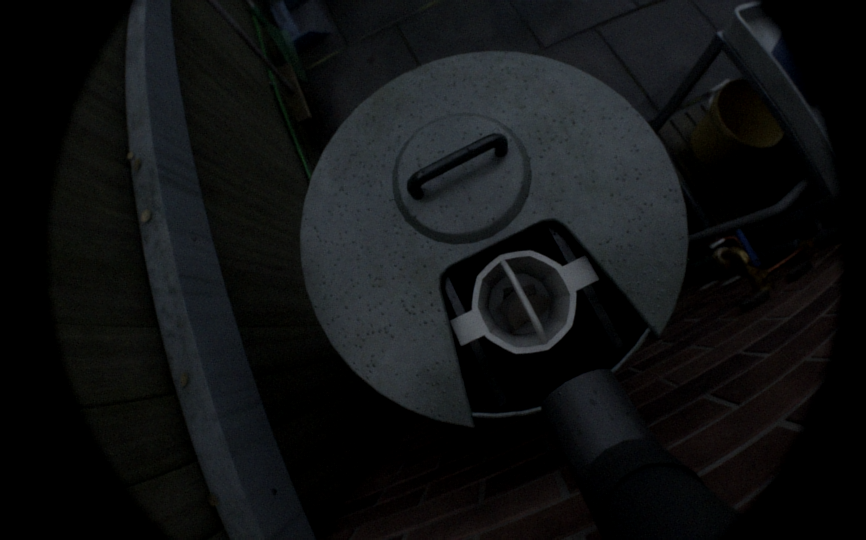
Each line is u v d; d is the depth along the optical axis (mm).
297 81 1496
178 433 440
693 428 368
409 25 1878
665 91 1588
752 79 760
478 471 562
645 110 1587
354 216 430
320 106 1862
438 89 446
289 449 636
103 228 460
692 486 164
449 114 436
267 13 2079
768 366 395
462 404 371
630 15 1691
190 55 938
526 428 668
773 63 671
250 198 945
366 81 1846
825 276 533
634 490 180
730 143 1047
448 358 382
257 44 1637
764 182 1190
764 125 1082
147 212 518
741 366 442
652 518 151
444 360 382
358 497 688
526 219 397
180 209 554
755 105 1086
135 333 444
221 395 465
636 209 381
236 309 694
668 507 151
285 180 1248
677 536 128
